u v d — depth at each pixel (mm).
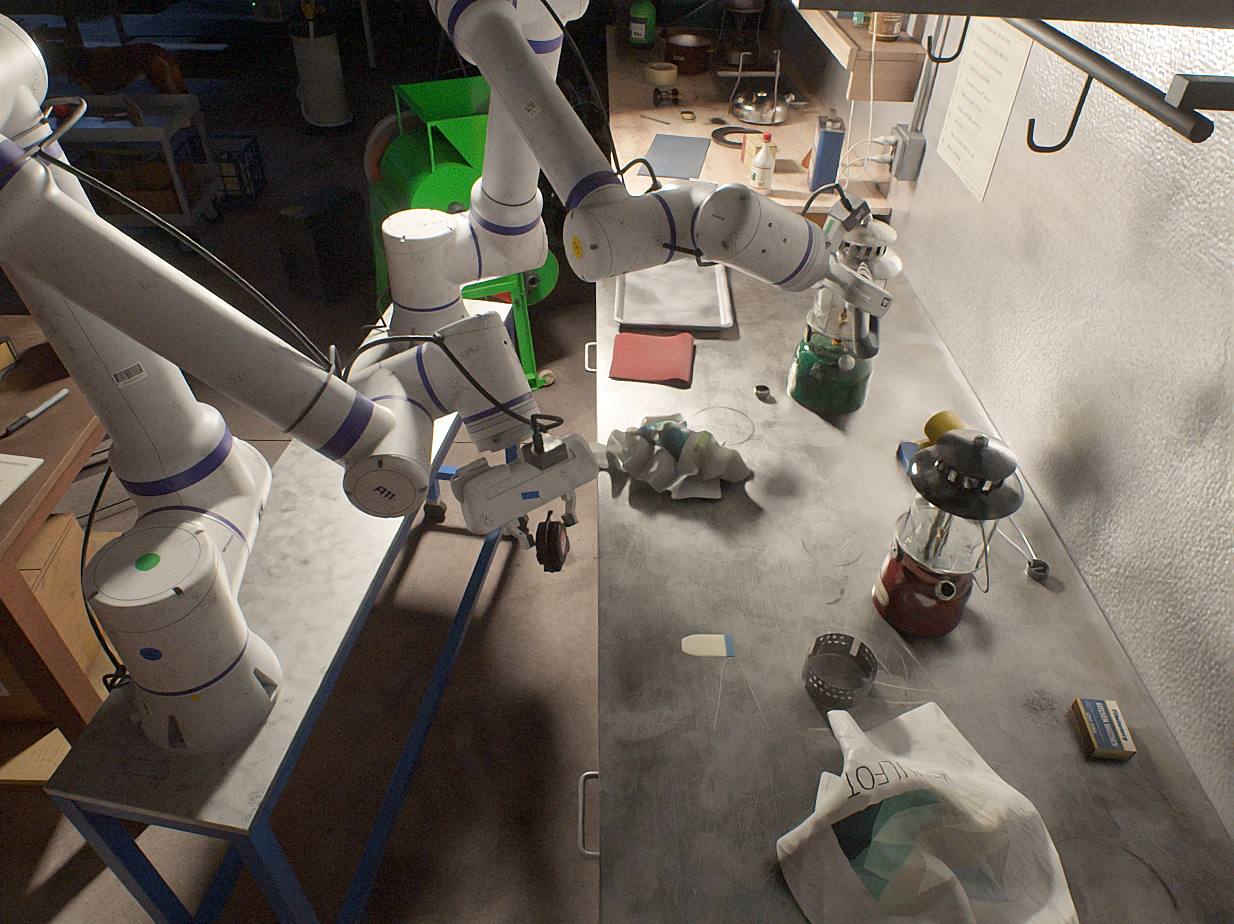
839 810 888
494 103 1579
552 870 1801
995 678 1132
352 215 3530
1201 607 1025
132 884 1287
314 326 3469
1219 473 998
